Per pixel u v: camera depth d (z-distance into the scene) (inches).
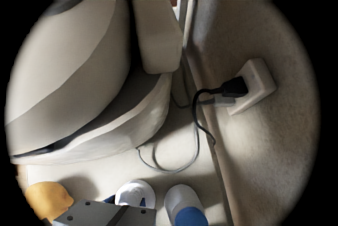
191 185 9.93
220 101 8.02
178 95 12.02
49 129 3.22
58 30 3.16
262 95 6.22
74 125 3.78
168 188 9.88
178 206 6.69
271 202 7.20
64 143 4.84
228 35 8.66
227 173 12.95
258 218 8.58
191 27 14.67
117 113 4.53
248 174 9.43
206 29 11.44
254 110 7.81
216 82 11.88
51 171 10.16
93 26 3.21
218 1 8.61
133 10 4.25
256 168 8.43
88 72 3.12
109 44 3.37
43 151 4.24
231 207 13.03
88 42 3.09
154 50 3.86
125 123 4.66
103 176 10.12
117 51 3.59
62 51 2.94
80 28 3.15
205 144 10.79
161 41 3.70
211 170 10.22
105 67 3.39
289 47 4.71
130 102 4.64
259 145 7.86
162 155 10.56
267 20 5.37
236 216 12.10
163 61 4.38
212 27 10.39
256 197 8.72
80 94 3.16
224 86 6.79
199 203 6.90
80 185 9.90
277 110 6.12
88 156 6.71
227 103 8.00
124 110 4.56
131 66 5.06
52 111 2.96
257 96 6.30
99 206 6.01
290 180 5.73
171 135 11.01
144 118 5.19
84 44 3.06
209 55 12.08
